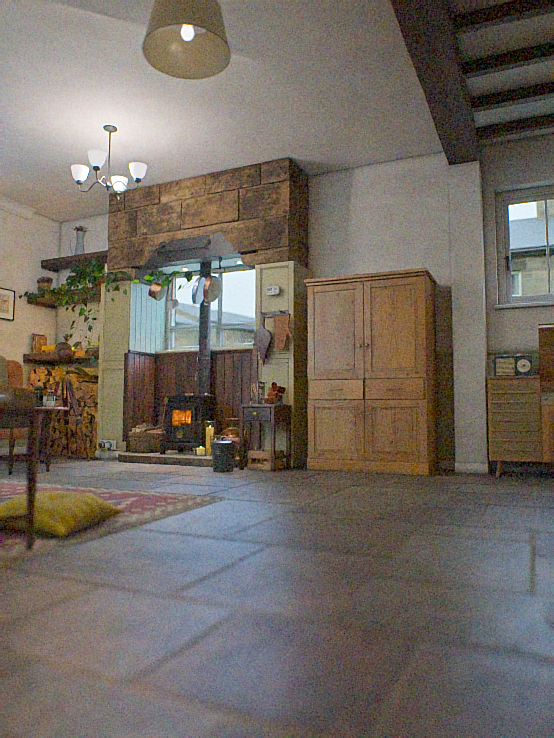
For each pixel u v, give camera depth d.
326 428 4.494
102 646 1.108
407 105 4.054
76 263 5.959
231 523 2.349
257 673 0.998
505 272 4.627
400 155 4.860
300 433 4.830
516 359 4.174
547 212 4.549
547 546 1.942
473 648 1.108
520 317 4.438
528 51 3.371
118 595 1.420
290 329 4.768
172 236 5.369
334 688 0.943
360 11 3.085
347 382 4.446
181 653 1.080
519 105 4.030
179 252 5.319
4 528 2.179
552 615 1.278
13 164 5.040
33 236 6.255
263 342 4.773
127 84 3.799
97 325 6.268
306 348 5.017
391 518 2.466
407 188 4.898
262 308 4.908
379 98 3.965
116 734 0.801
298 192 5.081
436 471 4.402
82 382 5.867
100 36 3.297
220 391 5.524
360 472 4.329
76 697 0.906
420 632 1.186
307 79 3.741
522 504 2.827
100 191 5.683
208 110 4.138
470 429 4.329
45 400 4.411
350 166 5.089
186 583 1.524
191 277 5.244
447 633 1.179
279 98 3.975
